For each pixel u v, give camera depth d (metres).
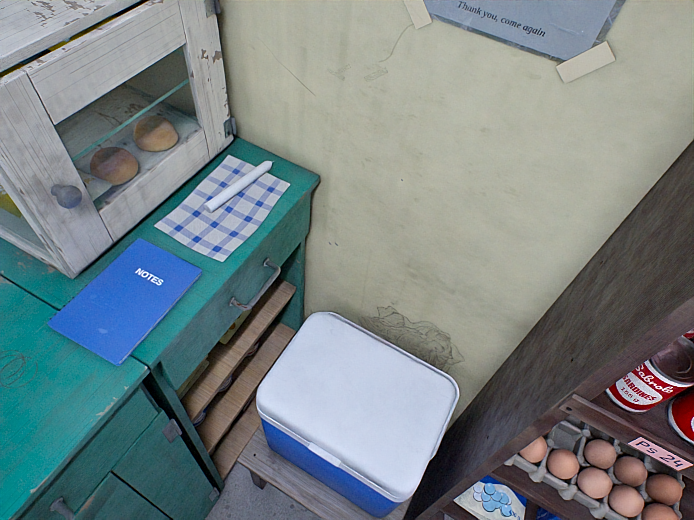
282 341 1.392
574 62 0.558
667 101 0.543
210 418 1.248
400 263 0.988
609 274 0.600
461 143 0.712
